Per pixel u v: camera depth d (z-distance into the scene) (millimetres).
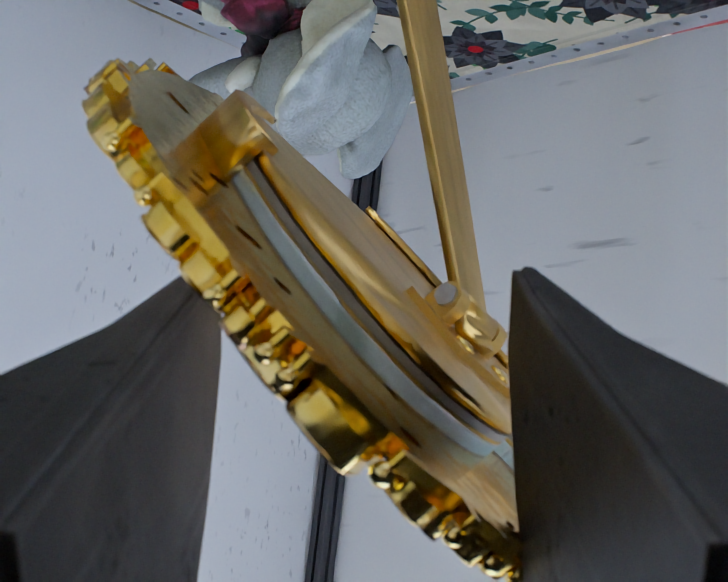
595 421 89
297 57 665
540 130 967
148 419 95
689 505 68
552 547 104
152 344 99
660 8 837
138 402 92
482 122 1019
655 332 833
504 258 965
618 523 82
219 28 978
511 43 937
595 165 915
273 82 673
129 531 89
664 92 874
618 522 82
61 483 72
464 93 1049
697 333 807
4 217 851
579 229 914
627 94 906
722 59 841
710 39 852
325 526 1027
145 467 94
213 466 969
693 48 862
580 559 93
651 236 855
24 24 872
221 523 972
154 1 935
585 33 899
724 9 824
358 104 682
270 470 1015
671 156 856
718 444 76
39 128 874
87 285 896
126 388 88
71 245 887
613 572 83
